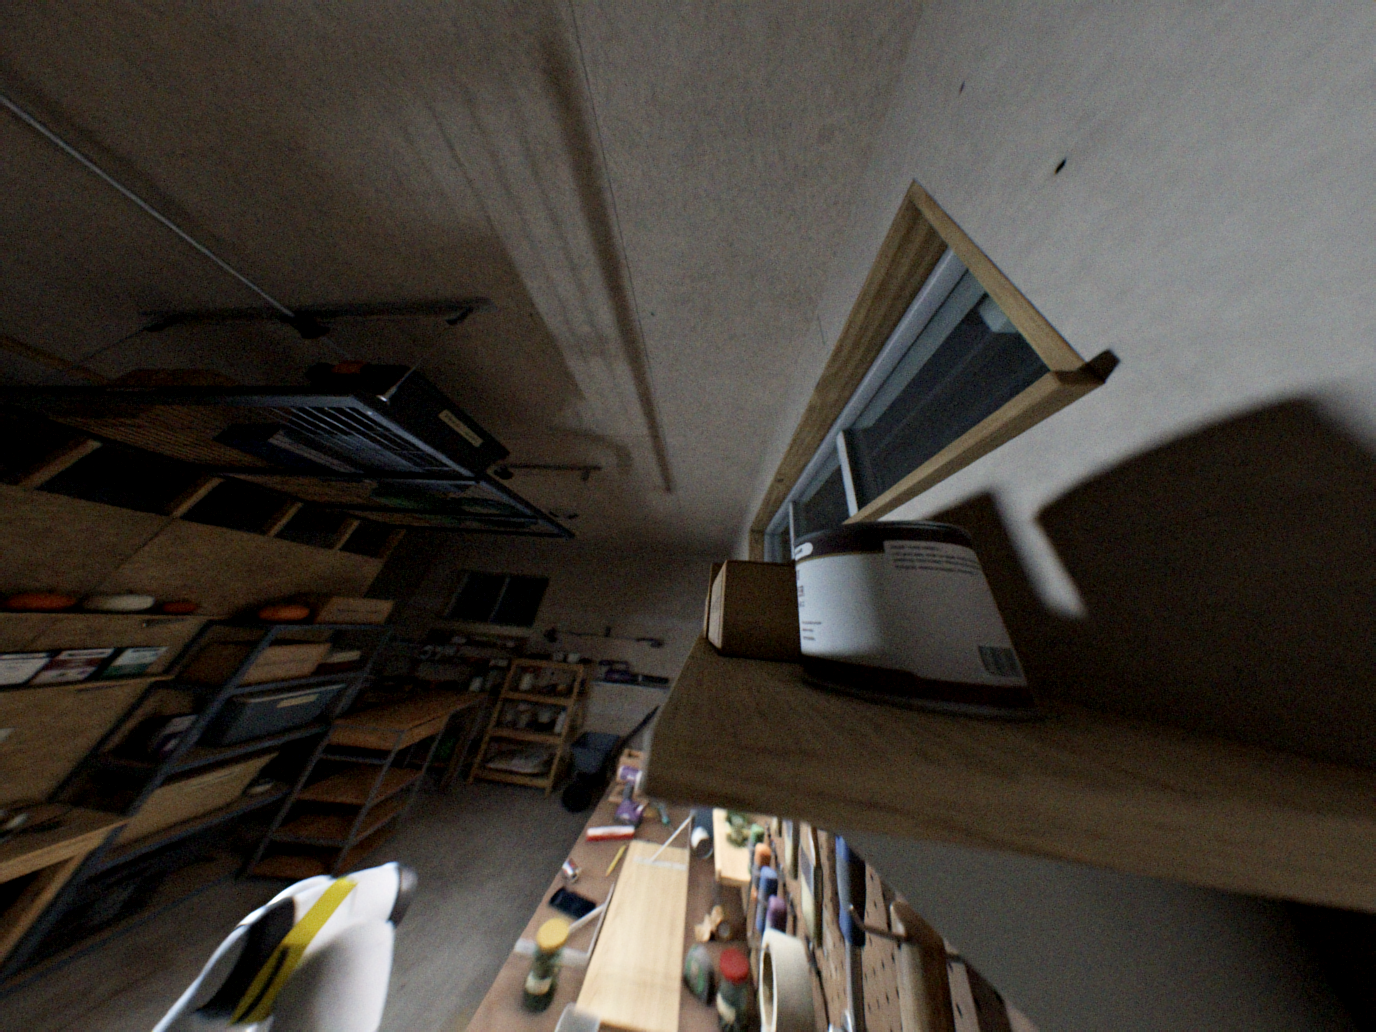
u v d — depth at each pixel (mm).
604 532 3460
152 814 1467
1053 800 71
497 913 1650
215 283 958
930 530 176
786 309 888
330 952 394
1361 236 118
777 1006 408
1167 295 169
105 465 2684
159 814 1488
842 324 664
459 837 2160
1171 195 171
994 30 311
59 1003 1166
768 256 765
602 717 3327
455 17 488
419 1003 1255
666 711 101
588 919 920
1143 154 185
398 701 2514
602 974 775
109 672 1442
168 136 647
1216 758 101
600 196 682
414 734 2134
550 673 3590
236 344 1195
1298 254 131
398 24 498
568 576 4228
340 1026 353
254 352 1228
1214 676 143
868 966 328
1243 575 137
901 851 118
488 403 1416
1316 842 65
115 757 1506
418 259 840
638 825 1356
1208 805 69
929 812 71
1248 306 142
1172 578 158
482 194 696
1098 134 210
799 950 460
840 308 685
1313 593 121
